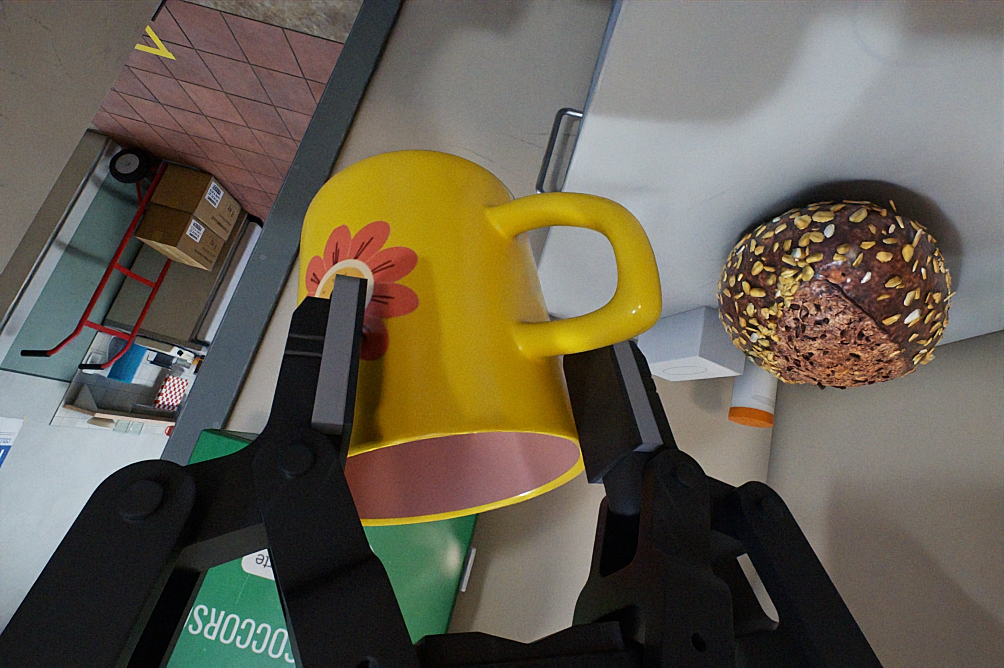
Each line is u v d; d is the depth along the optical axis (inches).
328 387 3.26
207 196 101.23
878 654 16.23
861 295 10.20
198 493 2.69
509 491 6.71
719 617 2.88
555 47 31.43
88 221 98.63
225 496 2.79
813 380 13.08
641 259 4.01
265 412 24.66
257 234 118.77
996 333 15.25
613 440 4.14
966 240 11.59
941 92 8.32
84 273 100.93
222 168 97.34
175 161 100.31
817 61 8.39
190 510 2.52
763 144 10.47
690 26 8.41
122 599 2.22
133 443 128.77
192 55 65.84
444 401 4.13
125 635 2.14
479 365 4.44
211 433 19.07
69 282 98.16
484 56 30.97
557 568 23.46
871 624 16.80
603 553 3.93
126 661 2.20
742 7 7.87
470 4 31.98
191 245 101.08
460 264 5.08
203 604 17.54
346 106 28.96
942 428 16.17
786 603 3.38
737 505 3.76
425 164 5.79
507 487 6.74
